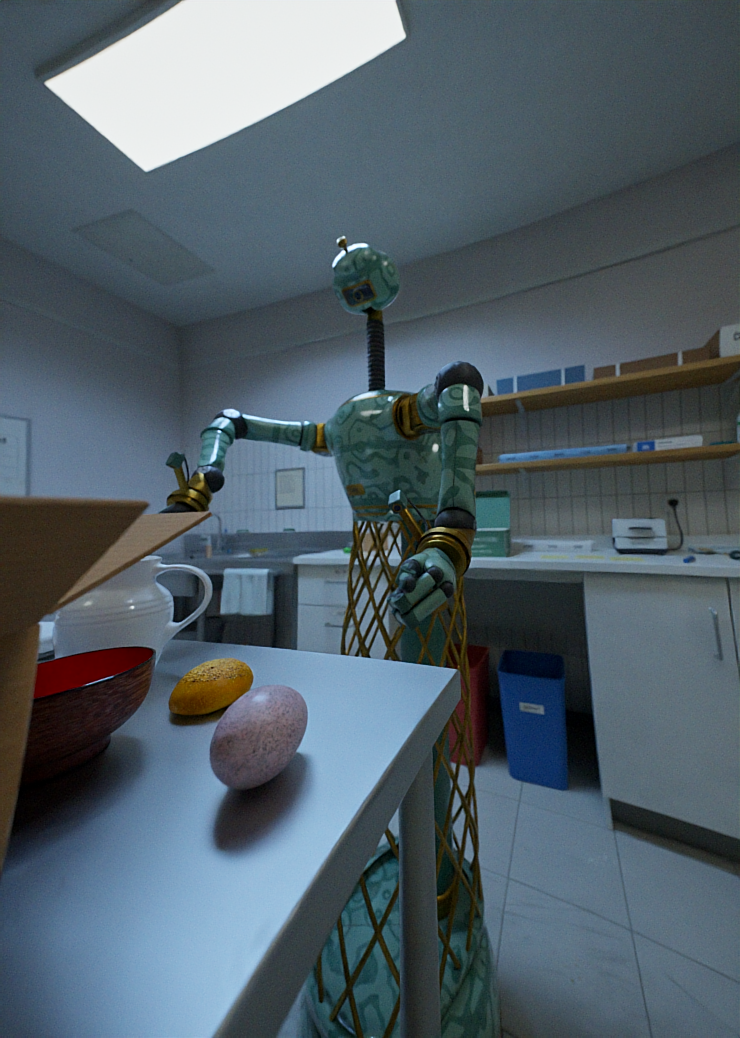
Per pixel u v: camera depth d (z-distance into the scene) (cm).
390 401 80.7
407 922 42.0
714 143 185.3
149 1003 17.8
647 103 166.2
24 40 150.9
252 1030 17.9
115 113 165.0
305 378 269.7
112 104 162.3
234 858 23.1
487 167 184.3
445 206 203.2
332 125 166.1
